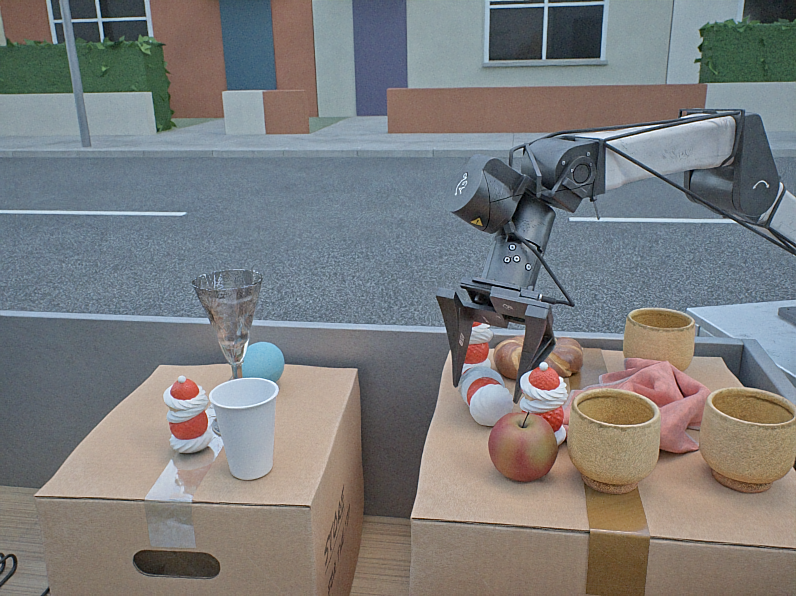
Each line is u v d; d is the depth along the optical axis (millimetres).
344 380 985
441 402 833
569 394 836
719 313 1151
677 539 596
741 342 945
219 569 796
